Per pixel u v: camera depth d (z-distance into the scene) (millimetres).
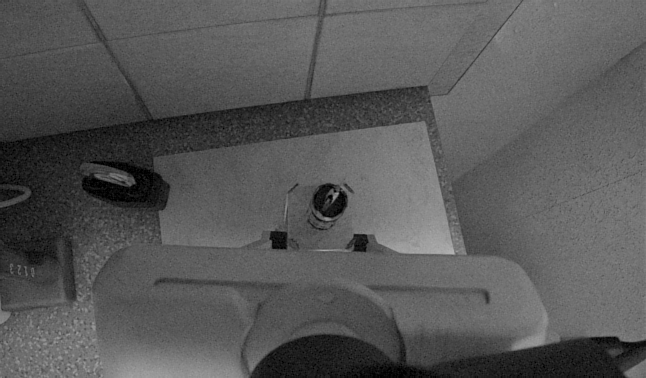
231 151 484
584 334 695
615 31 472
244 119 494
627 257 587
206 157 480
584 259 678
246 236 467
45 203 455
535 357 135
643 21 456
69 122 449
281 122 497
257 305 197
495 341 191
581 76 586
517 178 836
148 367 189
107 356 192
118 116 458
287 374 147
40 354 424
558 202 725
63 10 290
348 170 492
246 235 468
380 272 232
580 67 556
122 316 183
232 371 190
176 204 467
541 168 758
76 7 290
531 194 798
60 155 467
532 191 794
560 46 491
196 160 478
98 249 451
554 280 762
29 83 365
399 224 485
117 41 339
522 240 848
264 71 426
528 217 818
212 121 490
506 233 903
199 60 387
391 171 496
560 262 739
